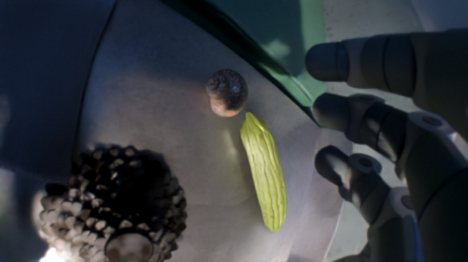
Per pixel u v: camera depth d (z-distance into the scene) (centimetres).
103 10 10.1
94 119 11.5
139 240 9.7
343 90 36.4
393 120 6.1
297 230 32.5
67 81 9.2
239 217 21.0
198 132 17.3
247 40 22.1
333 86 38.7
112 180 11.2
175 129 15.8
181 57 16.1
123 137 12.9
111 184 11.1
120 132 12.8
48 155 8.1
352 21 37.8
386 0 29.5
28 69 7.3
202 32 17.5
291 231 30.7
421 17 21.3
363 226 23.9
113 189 10.8
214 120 18.6
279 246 28.1
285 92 33.3
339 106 9.7
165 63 15.1
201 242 17.4
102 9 10.0
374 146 7.4
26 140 7.2
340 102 9.7
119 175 11.5
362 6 35.7
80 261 8.4
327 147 11.3
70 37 8.9
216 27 21.1
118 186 11.0
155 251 10.6
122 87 12.8
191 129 16.9
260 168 19.2
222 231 19.3
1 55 5.7
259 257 24.3
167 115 15.3
